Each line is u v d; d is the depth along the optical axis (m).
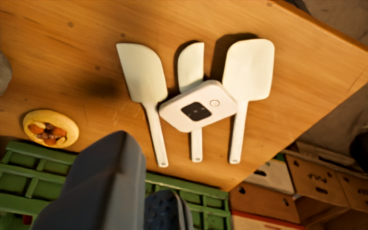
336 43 0.308
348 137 1.643
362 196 1.591
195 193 0.518
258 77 0.327
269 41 0.289
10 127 0.418
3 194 0.369
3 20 0.288
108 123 0.411
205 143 0.447
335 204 1.446
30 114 0.384
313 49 0.313
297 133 0.428
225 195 0.538
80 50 0.315
